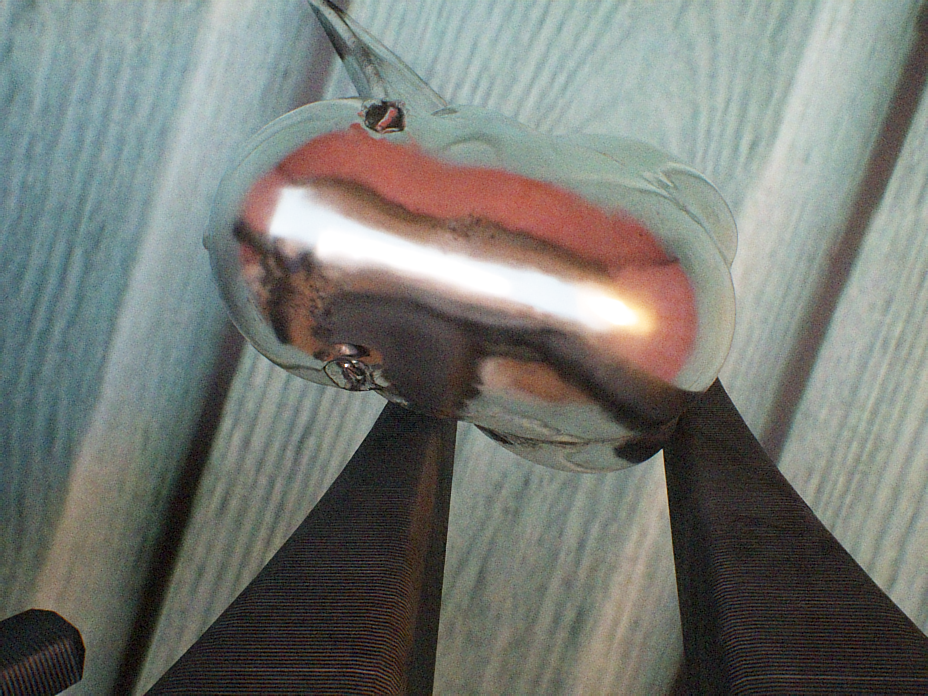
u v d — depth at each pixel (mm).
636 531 189
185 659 90
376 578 97
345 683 87
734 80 180
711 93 181
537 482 188
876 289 185
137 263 183
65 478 187
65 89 179
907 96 181
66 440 186
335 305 88
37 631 97
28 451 186
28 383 185
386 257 86
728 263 103
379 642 91
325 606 94
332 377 93
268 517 188
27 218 182
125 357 184
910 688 85
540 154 92
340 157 88
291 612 94
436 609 114
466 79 180
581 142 103
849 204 183
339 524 104
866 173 182
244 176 90
